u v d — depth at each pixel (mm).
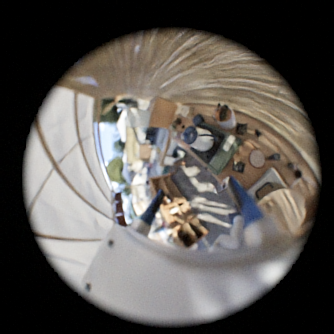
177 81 166
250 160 233
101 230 512
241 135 244
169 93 357
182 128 649
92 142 560
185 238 1392
